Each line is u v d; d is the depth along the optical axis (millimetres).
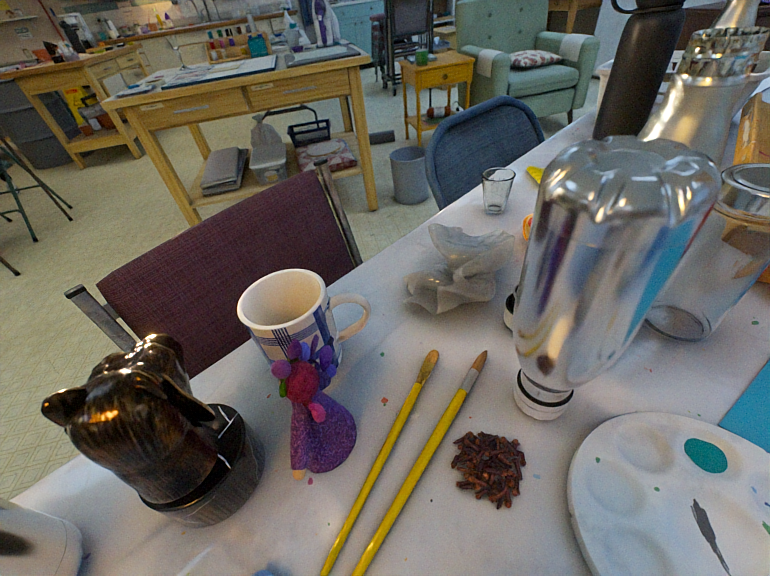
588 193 146
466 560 234
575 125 803
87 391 189
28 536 222
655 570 214
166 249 416
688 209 136
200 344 464
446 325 392
